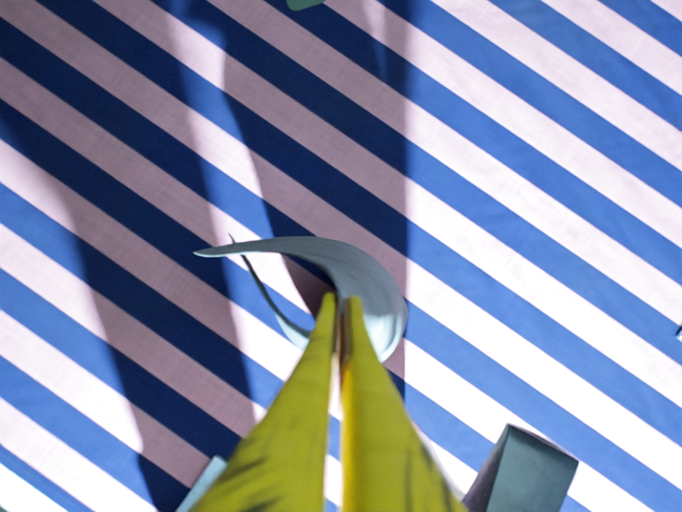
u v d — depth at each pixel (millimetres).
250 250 360
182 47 555
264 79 555
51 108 547
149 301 535
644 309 547
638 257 551
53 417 525
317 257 277
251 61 556
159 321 534
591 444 536
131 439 526
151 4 557
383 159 552
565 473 234
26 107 546
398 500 75
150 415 528
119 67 552
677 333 547
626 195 555
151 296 536
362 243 545
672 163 559
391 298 316
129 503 521
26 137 544
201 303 537
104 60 552
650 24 569
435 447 532
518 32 565
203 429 528
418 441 91
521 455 234
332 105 554
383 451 86
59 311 533
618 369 542
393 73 559
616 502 533
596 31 567
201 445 527
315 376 107
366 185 549
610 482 534
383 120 555
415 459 85
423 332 540
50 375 528
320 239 431
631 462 536
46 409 526
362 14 562
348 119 554
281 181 547
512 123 558
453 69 560
